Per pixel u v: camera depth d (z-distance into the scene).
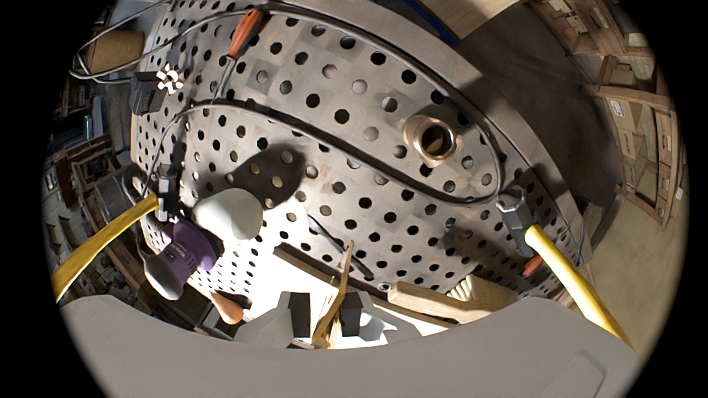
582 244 0.265
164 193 0.225
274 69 0.181
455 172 0.226
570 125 0.819
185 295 1.412
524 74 0.752
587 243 0.264
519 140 0.196
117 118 0.711
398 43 0.164
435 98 0.230
